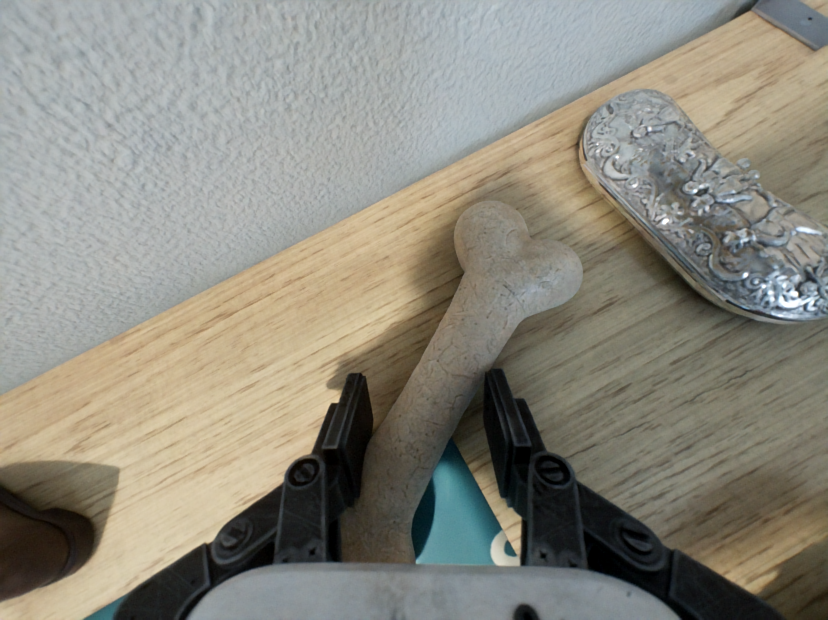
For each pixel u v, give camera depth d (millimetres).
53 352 193
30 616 141
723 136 172
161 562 141
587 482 130
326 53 122
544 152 183
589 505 80
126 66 99
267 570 64
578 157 180
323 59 123
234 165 144
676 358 141
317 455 95
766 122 172
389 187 207
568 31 167
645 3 175
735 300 130
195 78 110
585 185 173
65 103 100
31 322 166
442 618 53
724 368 137
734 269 128
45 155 109
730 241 127
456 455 139
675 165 140
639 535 72
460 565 64
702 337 142
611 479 130
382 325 163
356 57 129
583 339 148
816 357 134
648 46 207
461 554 128
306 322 169
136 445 159
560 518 73
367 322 164
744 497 122
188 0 93
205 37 102
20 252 133
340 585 59
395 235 179
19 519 141
